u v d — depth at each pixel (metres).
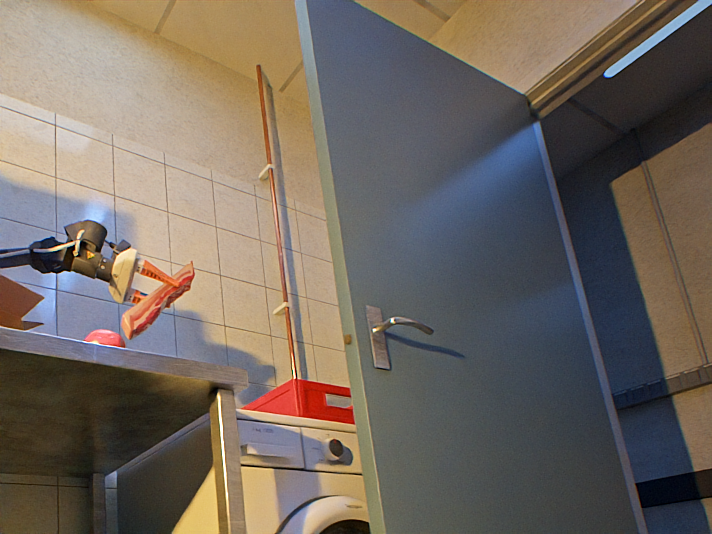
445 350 1.405
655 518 2.702
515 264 1.655
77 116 1.960
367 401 1.236
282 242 2.298
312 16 1.509
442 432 1.322
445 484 1.282
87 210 1.881
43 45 1.966
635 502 1.716
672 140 2.747
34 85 1.906
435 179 1.578
